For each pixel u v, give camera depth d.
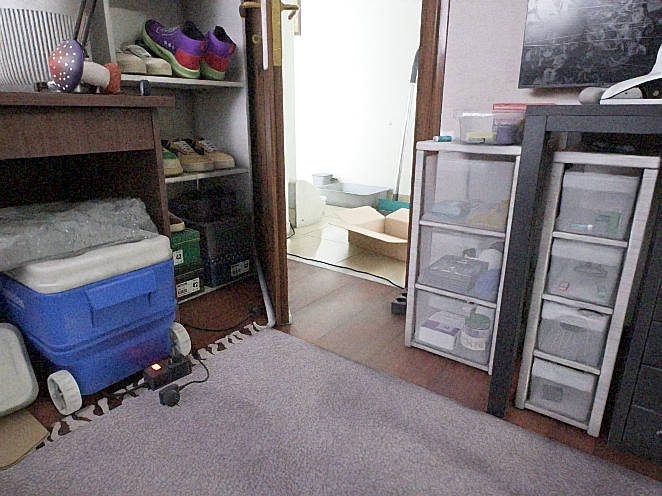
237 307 1.609
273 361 1.251
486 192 1.491
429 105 1.525
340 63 3.428
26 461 0.891
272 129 1.264
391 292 1.748
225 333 1.420
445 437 0.962
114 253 1.041
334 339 1.386
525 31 1.235
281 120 1.275
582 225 0.924
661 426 0.878
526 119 0.842
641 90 0.842
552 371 1.220
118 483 0.840
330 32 3.416
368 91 3.339
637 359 0.876
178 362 1.197
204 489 0.827
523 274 0.915
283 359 1.261
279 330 1.441
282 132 1.286
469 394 1.119
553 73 1.222
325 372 1.199
